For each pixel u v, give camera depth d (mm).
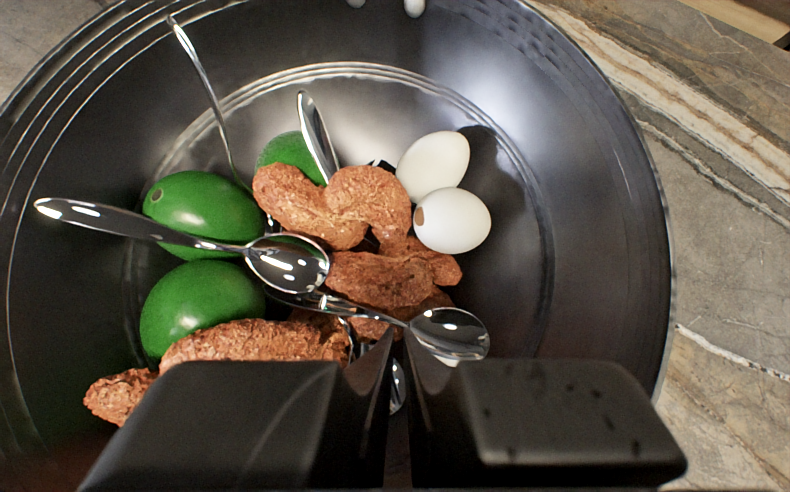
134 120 161
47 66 128
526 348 162
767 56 279
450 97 196
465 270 207
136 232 140
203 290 133
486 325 185
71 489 107
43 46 253
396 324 158
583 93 147
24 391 115
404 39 183
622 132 136
